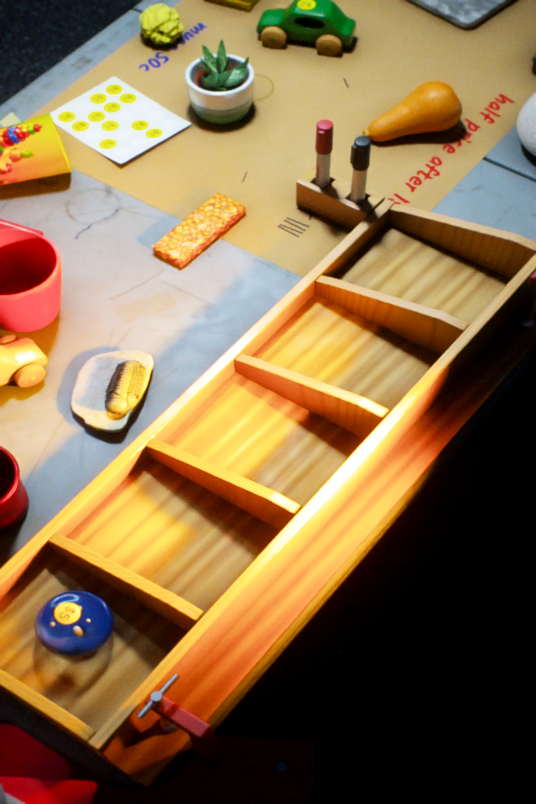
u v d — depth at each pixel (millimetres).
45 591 1078
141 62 1488
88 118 1433
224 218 1323
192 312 1268
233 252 1314
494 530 1915
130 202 1357
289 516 1055
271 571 1043
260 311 1268
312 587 1077
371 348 1225
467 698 1761
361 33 1514
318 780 1697
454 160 1388
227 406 1187
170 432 1166
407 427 1148
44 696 1023
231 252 1314
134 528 1112
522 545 1899
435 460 1166
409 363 1214
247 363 1176
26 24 2616
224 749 1711
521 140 1368
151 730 1006
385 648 1806
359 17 1531
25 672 1036
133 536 1108
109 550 1100
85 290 1287
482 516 1929
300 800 1670
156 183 1373
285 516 1062
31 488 1151
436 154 1394
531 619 1829
